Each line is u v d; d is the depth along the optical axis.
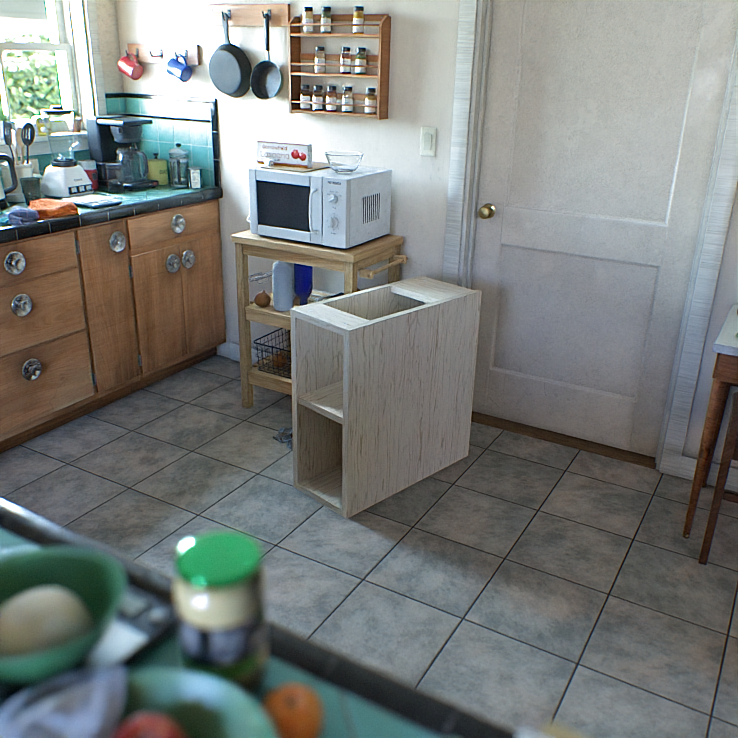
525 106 3.011
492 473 3.059
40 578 0.863
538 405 3.391
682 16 2.642
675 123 2.761
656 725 1.912
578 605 2.328
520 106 3.021
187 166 3.803
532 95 2.984
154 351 3.647
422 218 3.291
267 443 3.249
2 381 2.957
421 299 2.854
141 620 0.876
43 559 0.862
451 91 3.045
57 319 3.120
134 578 0.966
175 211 3.570
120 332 3.433
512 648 2.151
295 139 3.488
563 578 2.451
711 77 2.646
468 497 2.887
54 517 2.698
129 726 0.667
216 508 2.776
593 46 2.817
